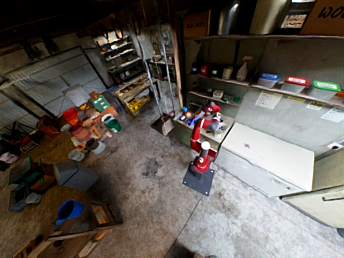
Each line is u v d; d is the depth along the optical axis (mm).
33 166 2302
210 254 1370
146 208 1859
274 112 1328
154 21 3787
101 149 2865
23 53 3198
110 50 4860
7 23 788
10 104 3466
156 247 1504
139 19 1660
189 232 1558
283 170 1177
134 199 1987
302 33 650
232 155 1534
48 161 2995
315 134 1170
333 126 1018
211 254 1368
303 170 1136
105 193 2144
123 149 2825
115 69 5260
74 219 1292
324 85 823
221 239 1448
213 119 1144
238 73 1194
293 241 1295
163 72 4958
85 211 1337
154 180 2161
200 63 1564
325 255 1149
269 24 730
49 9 925
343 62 744
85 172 2077
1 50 1965
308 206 1249
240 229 1480
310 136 1218
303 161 1195
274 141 1422
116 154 2755
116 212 1888
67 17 1516
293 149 1306
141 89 3277
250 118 1607
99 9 1739
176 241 1515
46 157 3119
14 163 3190
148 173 2279
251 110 1516
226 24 905
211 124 1063
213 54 1365
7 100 3351
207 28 992
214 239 1461
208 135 1677
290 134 1362
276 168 1204
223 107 1809
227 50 1234
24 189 2312
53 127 3636
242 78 1194
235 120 1818
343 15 506
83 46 4263
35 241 1173
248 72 1240
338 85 794
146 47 5222
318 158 1302
